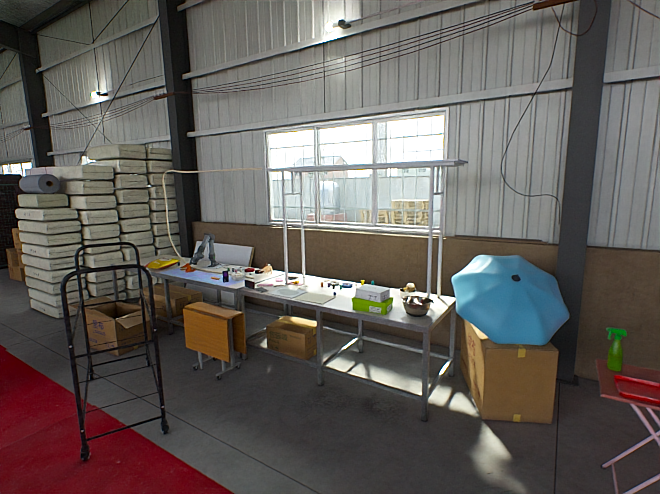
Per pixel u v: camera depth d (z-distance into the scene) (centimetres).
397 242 411.4
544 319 264.9
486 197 367.3
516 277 274.0
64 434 264.6
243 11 500.2
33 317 508.3
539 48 324.6
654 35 284.5
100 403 302.4
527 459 234.8
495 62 345.8
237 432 264.4
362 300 294.4
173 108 558.6
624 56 295.8
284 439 256.5
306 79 461.3
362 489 213.4
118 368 360.9
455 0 347.6
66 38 761.0
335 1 424.6
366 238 432.1
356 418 278.5
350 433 261.7
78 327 469.3
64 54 776.6
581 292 309.0
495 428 265.0
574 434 257.6
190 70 574.2
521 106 339.5
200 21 547.0
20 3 728.8
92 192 511.1
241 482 219.6
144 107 652.6
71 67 769.7
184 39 567.3
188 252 594.4
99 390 322.0
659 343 299.1
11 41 799.7
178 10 554.8
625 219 310.4
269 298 342.8
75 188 509.6
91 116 691.4
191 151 595.5
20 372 355.3
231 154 551.6
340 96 439.1
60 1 711.3
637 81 293.7
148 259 523.7
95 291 522.8
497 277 280.3
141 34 625.0
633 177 303.6
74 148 813.6
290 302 329.3
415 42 382.8
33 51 833.2
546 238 344.1
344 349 355.7
